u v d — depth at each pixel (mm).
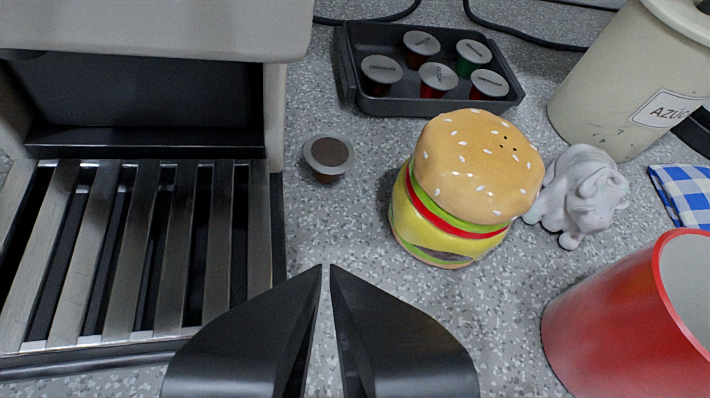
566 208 269
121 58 177
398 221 241
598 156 273
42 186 208
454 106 324
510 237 283
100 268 193
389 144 314
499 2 503
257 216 202
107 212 187
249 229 197
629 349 177
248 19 80
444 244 223
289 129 303
